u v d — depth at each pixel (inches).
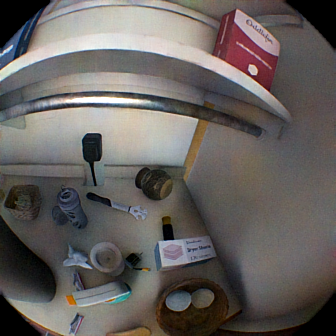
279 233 7.86
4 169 12.15
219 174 17.09
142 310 7.92
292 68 4.93
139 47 2.97
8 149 12.09
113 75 13.44
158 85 16.10
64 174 19.47
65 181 19.11
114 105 6.27
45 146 16.52
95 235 13.94
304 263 4.18
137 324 6.22
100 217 16.29
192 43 12.80
